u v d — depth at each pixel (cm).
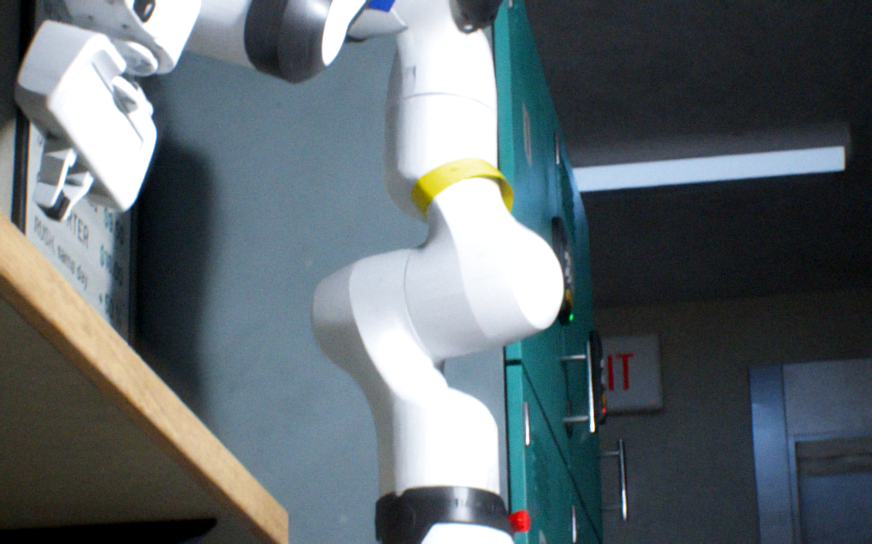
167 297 271.9
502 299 209.0
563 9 457.9
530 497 260.9
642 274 606.8
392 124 222.4
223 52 186.1
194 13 178.9
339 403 264.0
